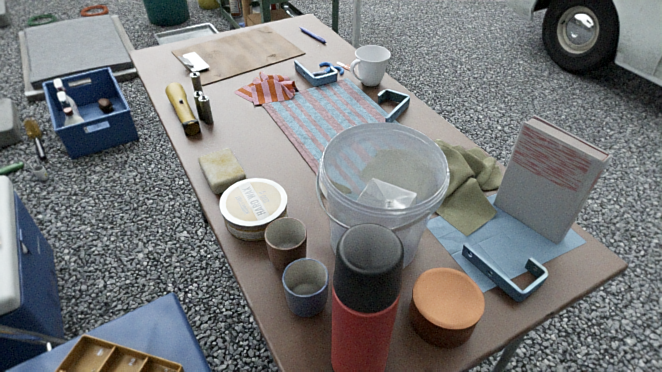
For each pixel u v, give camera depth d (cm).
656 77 219.0
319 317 68.1
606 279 74.2
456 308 63.0
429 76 260.6
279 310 68.8
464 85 253.7
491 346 65.1
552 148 70.6
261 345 138.6
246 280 72.7
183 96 106.1
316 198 86.7
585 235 80.8
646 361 137.1
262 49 130.6
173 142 98.9
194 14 318.8
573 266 75.8
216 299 150.3
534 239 79.9
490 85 254.2
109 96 236.6
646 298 153.0
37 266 137.4
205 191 87.7
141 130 218.2
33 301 122.2
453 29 308.1
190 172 91.6
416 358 63.6
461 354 64.1
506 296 71.3
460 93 247.5
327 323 67.4
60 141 211.7
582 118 231.5
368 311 46.2
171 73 120.6
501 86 253.9
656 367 135.8
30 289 123.3
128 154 205.5
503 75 263.1
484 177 87.8
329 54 129.8
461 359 63.6
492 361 135.7
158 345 90.1
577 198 71.7
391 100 112.5
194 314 146.2
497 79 259.8
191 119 99.4
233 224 76.3
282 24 144.2
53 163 200.0
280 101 110.6
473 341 65.6
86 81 242.5
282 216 79.0
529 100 243.9
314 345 64.8
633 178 198.0
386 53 114.7
